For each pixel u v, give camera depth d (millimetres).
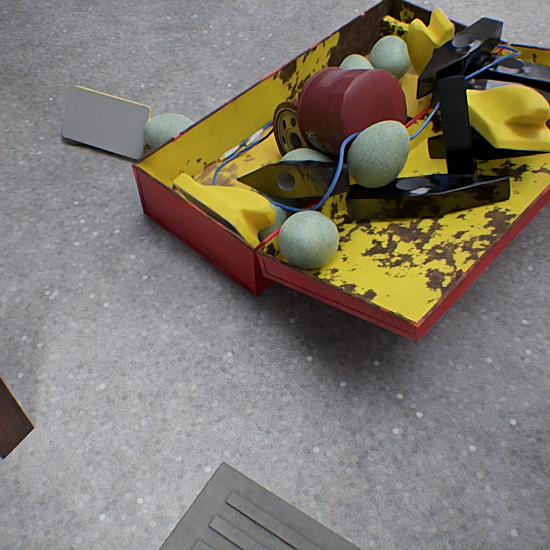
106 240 804
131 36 1084
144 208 821
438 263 641
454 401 657
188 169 851
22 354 705
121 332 719
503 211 676
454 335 705
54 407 665
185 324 724
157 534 584
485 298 735
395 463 619
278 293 747
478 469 613
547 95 782
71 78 1015
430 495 599
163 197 763
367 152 671
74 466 625
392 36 966
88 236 809
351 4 1127
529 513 587
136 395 671
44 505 603
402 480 608
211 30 1088
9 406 602
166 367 690
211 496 599
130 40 1076
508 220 663
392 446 629
